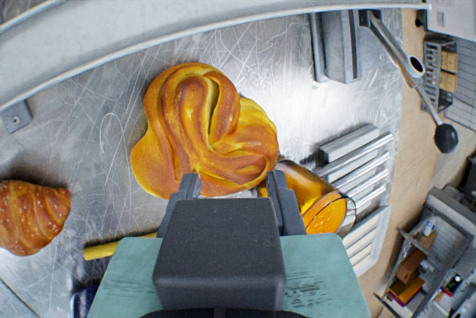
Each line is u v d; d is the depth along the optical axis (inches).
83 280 12.03
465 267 77.13
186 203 3.39
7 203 7.50
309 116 13.92
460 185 142.57
